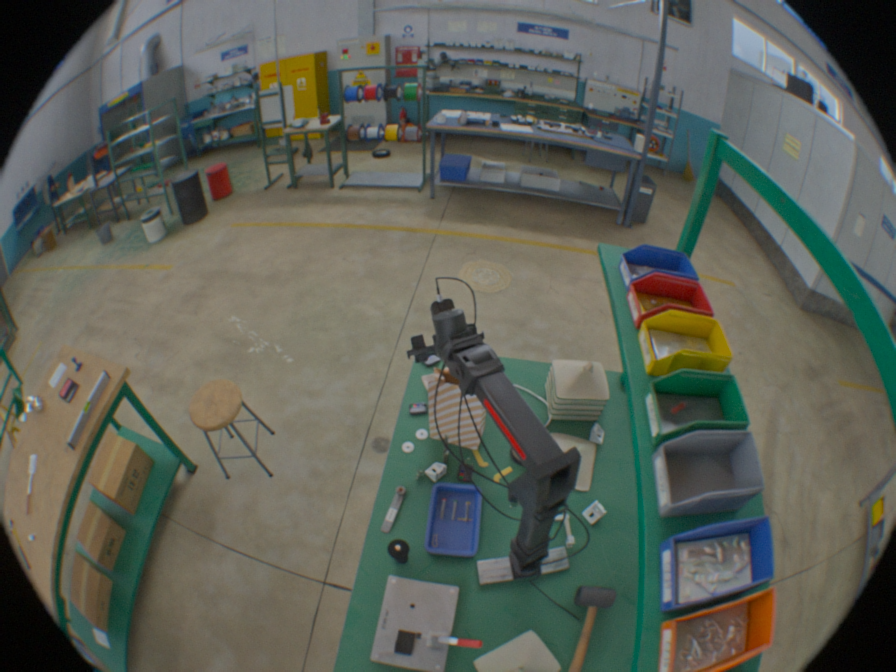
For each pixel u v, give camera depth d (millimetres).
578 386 1110
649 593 392
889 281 2174
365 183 4213
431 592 812
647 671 307
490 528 950
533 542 702
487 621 772
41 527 628
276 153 4148
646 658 322
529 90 4961
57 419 1014
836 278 317
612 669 643
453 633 749
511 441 628
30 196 3882
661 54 2396
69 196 3811
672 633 318
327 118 3740
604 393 1110
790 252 3281
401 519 962
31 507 658
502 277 3087
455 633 749
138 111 5196
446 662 692
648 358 660
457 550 905
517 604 802
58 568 598
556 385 1131
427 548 886
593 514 968
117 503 1347
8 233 3294
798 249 3099
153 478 1594
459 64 4827
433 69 4600
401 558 801
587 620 733
